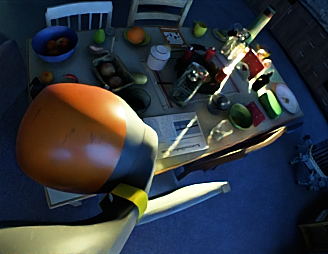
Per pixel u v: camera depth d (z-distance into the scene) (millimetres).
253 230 1663
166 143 893
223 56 1329
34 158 151
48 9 837
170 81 1060
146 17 1180
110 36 1063
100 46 931
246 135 1090
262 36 3344
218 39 1406
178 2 1158
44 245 107
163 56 988
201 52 1261
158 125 917
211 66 1151
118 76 910
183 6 1199
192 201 646
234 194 1756
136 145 216
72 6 912
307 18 2730
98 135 176
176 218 1498
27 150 150
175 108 999
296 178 2126
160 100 986
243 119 1109
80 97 173
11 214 1097
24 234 107
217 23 2928
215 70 1139
